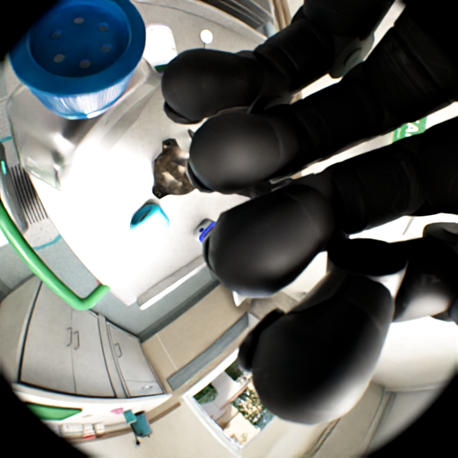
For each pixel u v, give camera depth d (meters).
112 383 0.403
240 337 1.307
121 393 0.389
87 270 0.789
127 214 0.190
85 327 0.591
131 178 0.178
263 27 0.236
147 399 0.474
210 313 1.612
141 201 0.200
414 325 0.238
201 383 0.905
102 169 0.144
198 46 0.150
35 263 0.082
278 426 0.449
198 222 0.297
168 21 0.095
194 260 0.317
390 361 0.336
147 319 1.346
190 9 0.092
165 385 0.835
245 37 0.190
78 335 0.453
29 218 0.319
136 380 0.606
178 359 1.107
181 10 0.091
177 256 0.284
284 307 0.850
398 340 0.305
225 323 1.478
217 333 1.376
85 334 0.543
